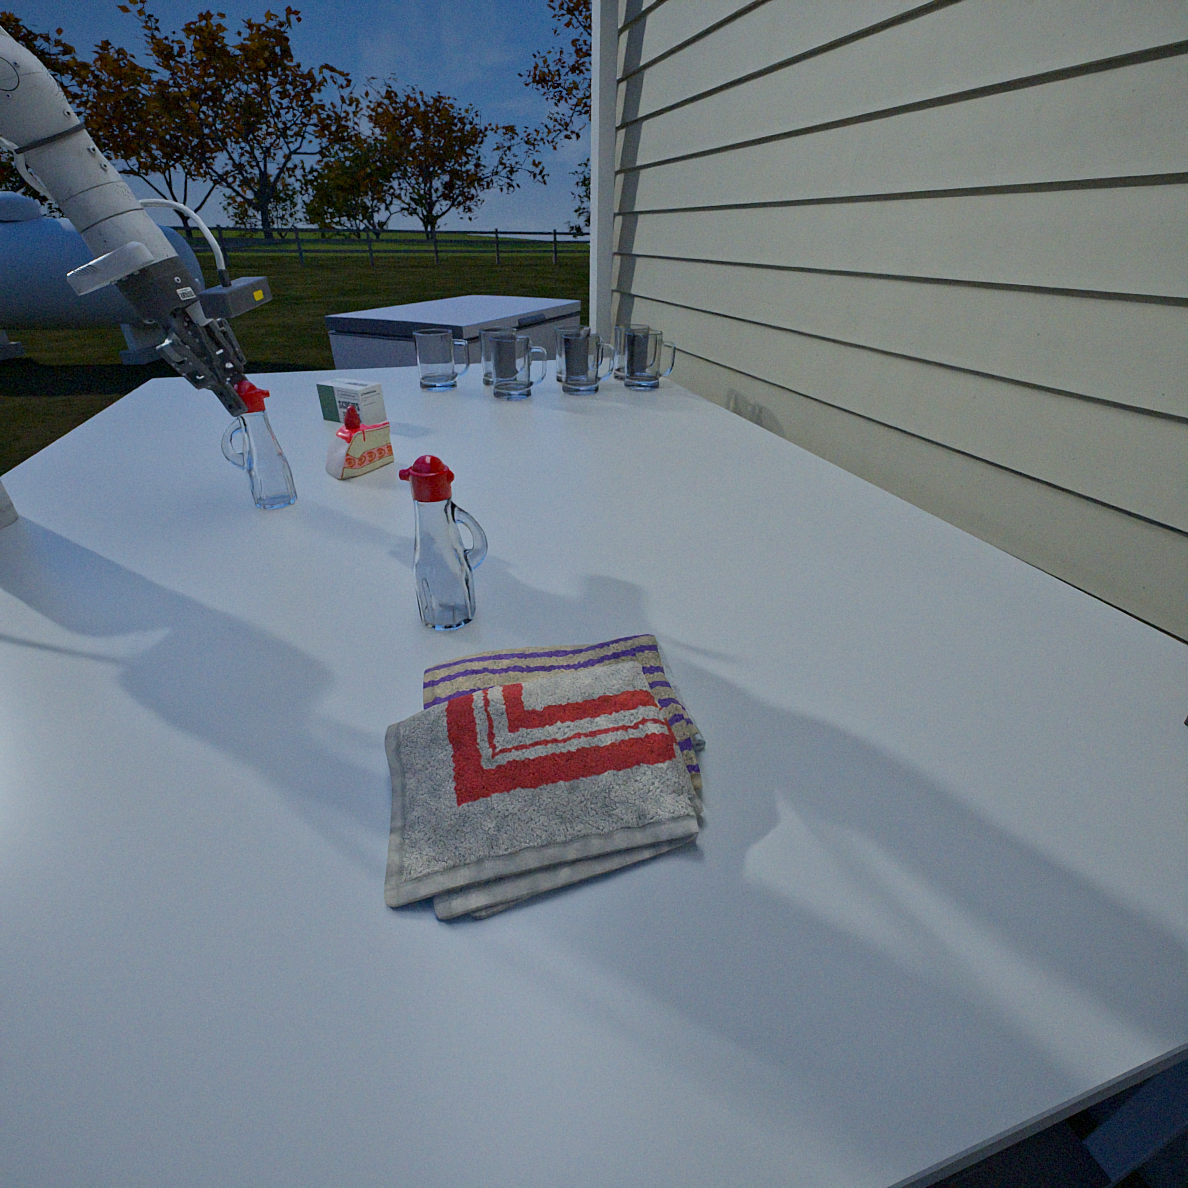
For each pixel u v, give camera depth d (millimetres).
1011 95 779
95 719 463
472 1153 247
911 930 328
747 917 334
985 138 814
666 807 374
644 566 685
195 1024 286
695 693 496
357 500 845
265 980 303
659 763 389
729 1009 294
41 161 587
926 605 618
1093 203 711
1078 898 345
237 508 817
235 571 666
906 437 1020
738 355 1439
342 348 2268
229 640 554
